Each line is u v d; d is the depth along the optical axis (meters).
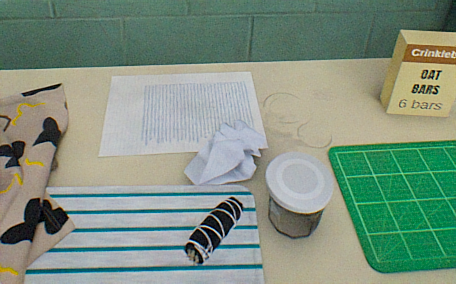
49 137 0.769
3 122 0.828
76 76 0.948
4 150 0.752
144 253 0.629
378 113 0.885
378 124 0.860
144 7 1.376
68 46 1.424
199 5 1.391
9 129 0.814
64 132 0.816
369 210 0.698
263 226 0.674
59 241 0.638
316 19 1.460
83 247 0.633
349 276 0.615
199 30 1.439
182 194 0.711
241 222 0.674
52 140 0.768
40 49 1.420
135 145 0.795
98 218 0.671
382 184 0.740
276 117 0.866
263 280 0.603
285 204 0.605
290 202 0.605
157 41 1.446
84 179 0.733
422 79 0.838
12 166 0.708
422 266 0.627
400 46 0.830
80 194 0.705
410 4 1.464
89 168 0.751
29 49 1.416
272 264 0.626
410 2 1.460
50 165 0.734
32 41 1.402
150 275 0.604
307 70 0.991
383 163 0.776
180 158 0.775
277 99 0.909
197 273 0.608
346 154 0.790
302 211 0.601
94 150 0.784
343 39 1.512
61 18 1.369
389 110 0.881
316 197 0.613
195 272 0.609
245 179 0.738
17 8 1.337
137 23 1.404
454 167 0.774
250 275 0.608
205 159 0.767
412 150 0.803
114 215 0.676
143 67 0.980
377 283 0.609
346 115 0.877
